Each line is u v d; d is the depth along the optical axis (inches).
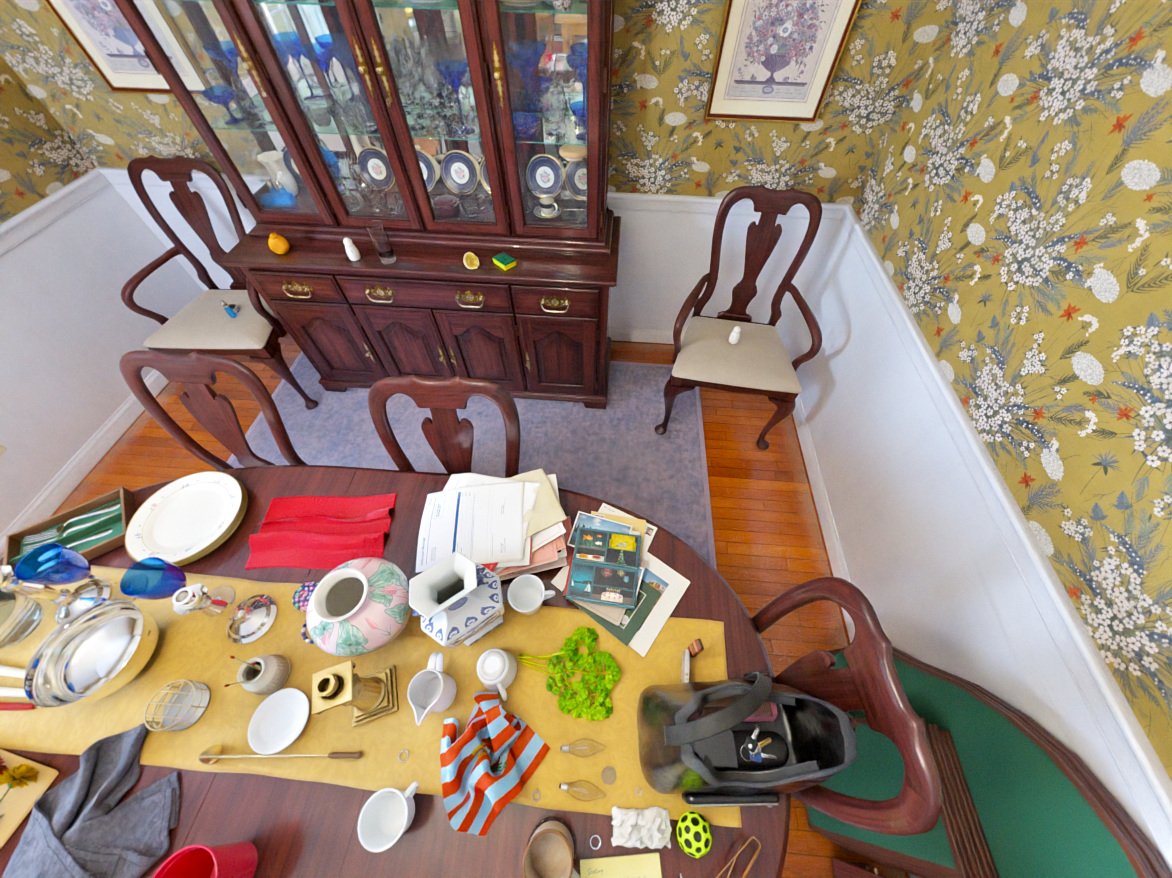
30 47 66.75
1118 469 33.89
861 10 56.72
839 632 67.65
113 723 34.99
